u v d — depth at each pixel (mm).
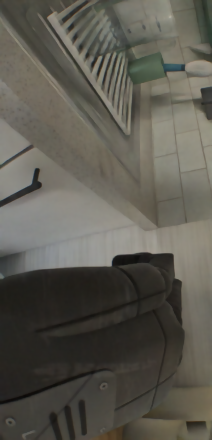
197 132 592
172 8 376
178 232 536
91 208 419
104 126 300
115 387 54
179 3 360
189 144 586
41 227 458
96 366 50
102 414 50
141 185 460
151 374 70
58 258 581
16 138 189
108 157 313
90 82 258
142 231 553
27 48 108
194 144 583
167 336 75
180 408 323
